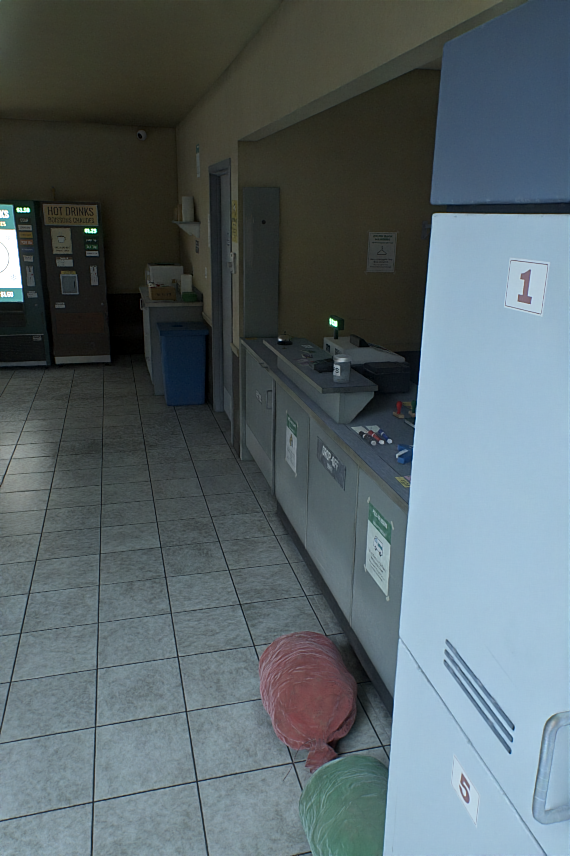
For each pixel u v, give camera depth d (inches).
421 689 33.84
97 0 124.28
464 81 26.39
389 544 92.06
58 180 305.40
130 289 326.64
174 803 82.78
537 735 24.21
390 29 78.83
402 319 197.44
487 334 25.72
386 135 180.17
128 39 151.84
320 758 85.58
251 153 173.11
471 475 27.56
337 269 187.99
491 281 25.24
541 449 22.84
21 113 276.91
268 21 133.50
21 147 298.00
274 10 127.90
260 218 175.97
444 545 30.33
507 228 24.04
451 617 30.12
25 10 131.94
